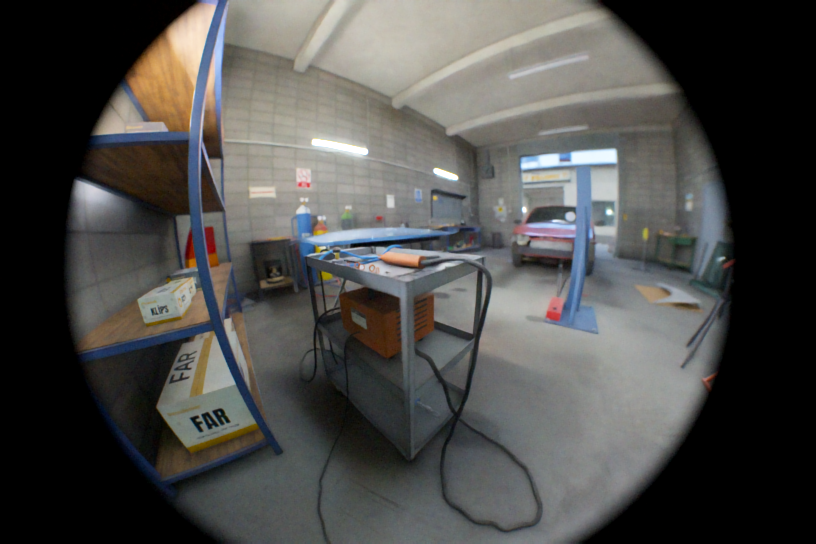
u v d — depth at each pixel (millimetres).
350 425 763
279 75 2340
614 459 382
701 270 1932
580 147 4466
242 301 2191
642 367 755
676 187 2775
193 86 542
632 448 383
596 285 2344
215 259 1395
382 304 674
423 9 1650
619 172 3906
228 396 514
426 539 311
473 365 575
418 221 5238
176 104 598
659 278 2264
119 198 478
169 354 785
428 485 489
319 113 3000
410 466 569
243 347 1147
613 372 812
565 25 1349
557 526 259
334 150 3358
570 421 623
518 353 1206
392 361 656
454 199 6336
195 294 648
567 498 330
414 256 671
